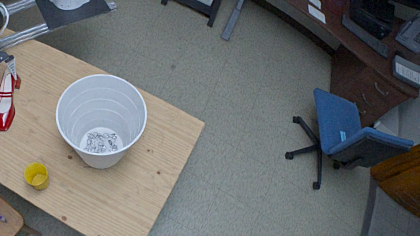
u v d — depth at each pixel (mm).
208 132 2072
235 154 2027
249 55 2276
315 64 2288
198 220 1901
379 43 1477
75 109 1106
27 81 1337
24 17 2377
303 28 2335
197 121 1280
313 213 1898
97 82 1047
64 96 1007
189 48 2278
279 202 1927
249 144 2049
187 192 1953
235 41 2314
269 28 2383
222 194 1948
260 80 2206
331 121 1593
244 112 2120
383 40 1520
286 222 1886
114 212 1172
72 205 1180
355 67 1691
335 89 2043
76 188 1198
